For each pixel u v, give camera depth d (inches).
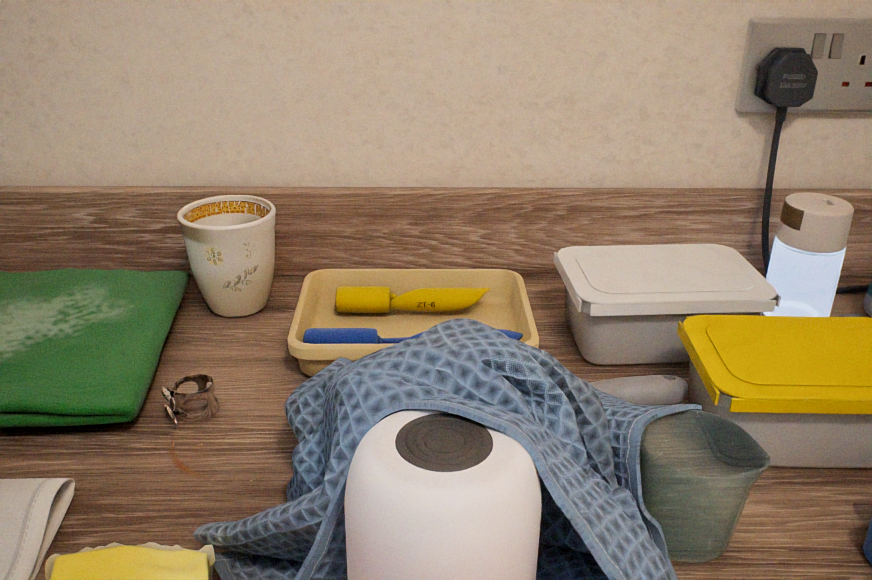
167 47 29.99
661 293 26.23
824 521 20.65
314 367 25.96
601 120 31.56
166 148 31.59
